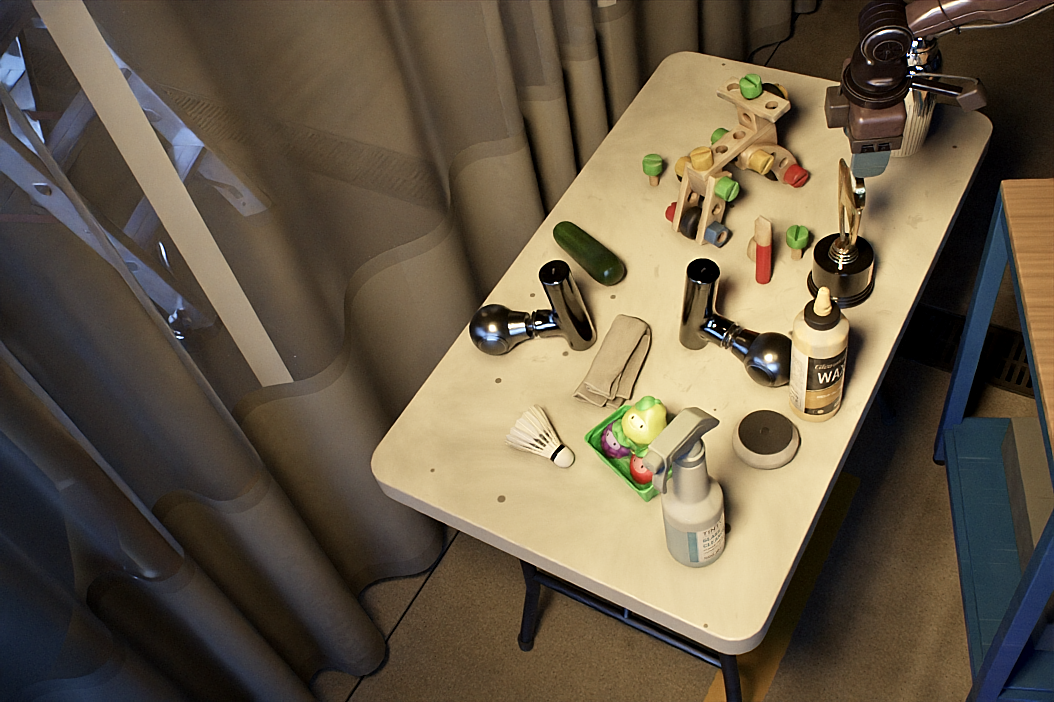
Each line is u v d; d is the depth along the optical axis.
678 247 1.536
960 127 1.596
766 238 1.391
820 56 2.896
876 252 1.469
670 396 1.373
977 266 2.355
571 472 1.325
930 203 1.510
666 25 2.278
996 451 1.897
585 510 1.288
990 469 1.877
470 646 1.985
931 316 2.296
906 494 2.036
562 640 1.963
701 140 1.671
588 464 1.328
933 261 1.459
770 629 1.913
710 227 1.491
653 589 1.209
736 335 1.356
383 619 2.049
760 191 1.580
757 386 1.361
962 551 1.807
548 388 1.413
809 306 1.194
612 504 1.287
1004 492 1.845
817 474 1.268
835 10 3.012
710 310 1.344
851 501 2.046
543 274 1.344
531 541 1.273
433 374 1.460
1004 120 2.628
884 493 2.045
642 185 1.629
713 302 1.335
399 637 2.020
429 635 2.012
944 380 2.183
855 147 1.132
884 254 1.465
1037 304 1.365
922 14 1.016
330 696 1.968
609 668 1.915
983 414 2.119
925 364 2.216
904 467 2.073
